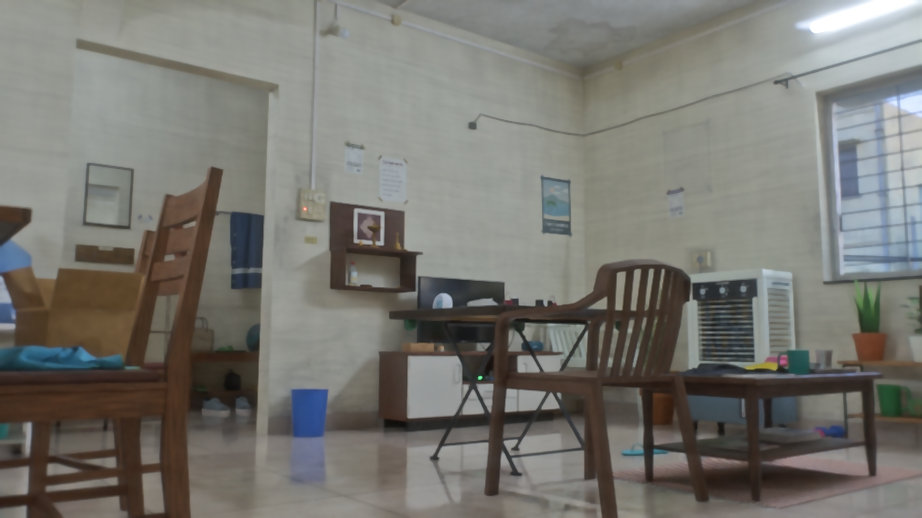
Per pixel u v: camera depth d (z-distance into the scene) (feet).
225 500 8.310
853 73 14.711
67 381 4.587
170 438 4.872
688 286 8.656
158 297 18.601
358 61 16.219
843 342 14.475
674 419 17.361
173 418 4.894
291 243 14.890
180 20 13.925
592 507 8.059
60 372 4.599
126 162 19.527
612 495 7.454
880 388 13.301
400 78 16.858
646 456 9.530
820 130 15.322
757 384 8.351
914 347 12.851
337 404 15.196
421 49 17.291
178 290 7.498
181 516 4.873
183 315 4.993
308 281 15.042
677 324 8.588
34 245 12.146
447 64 17.723
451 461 11.142
